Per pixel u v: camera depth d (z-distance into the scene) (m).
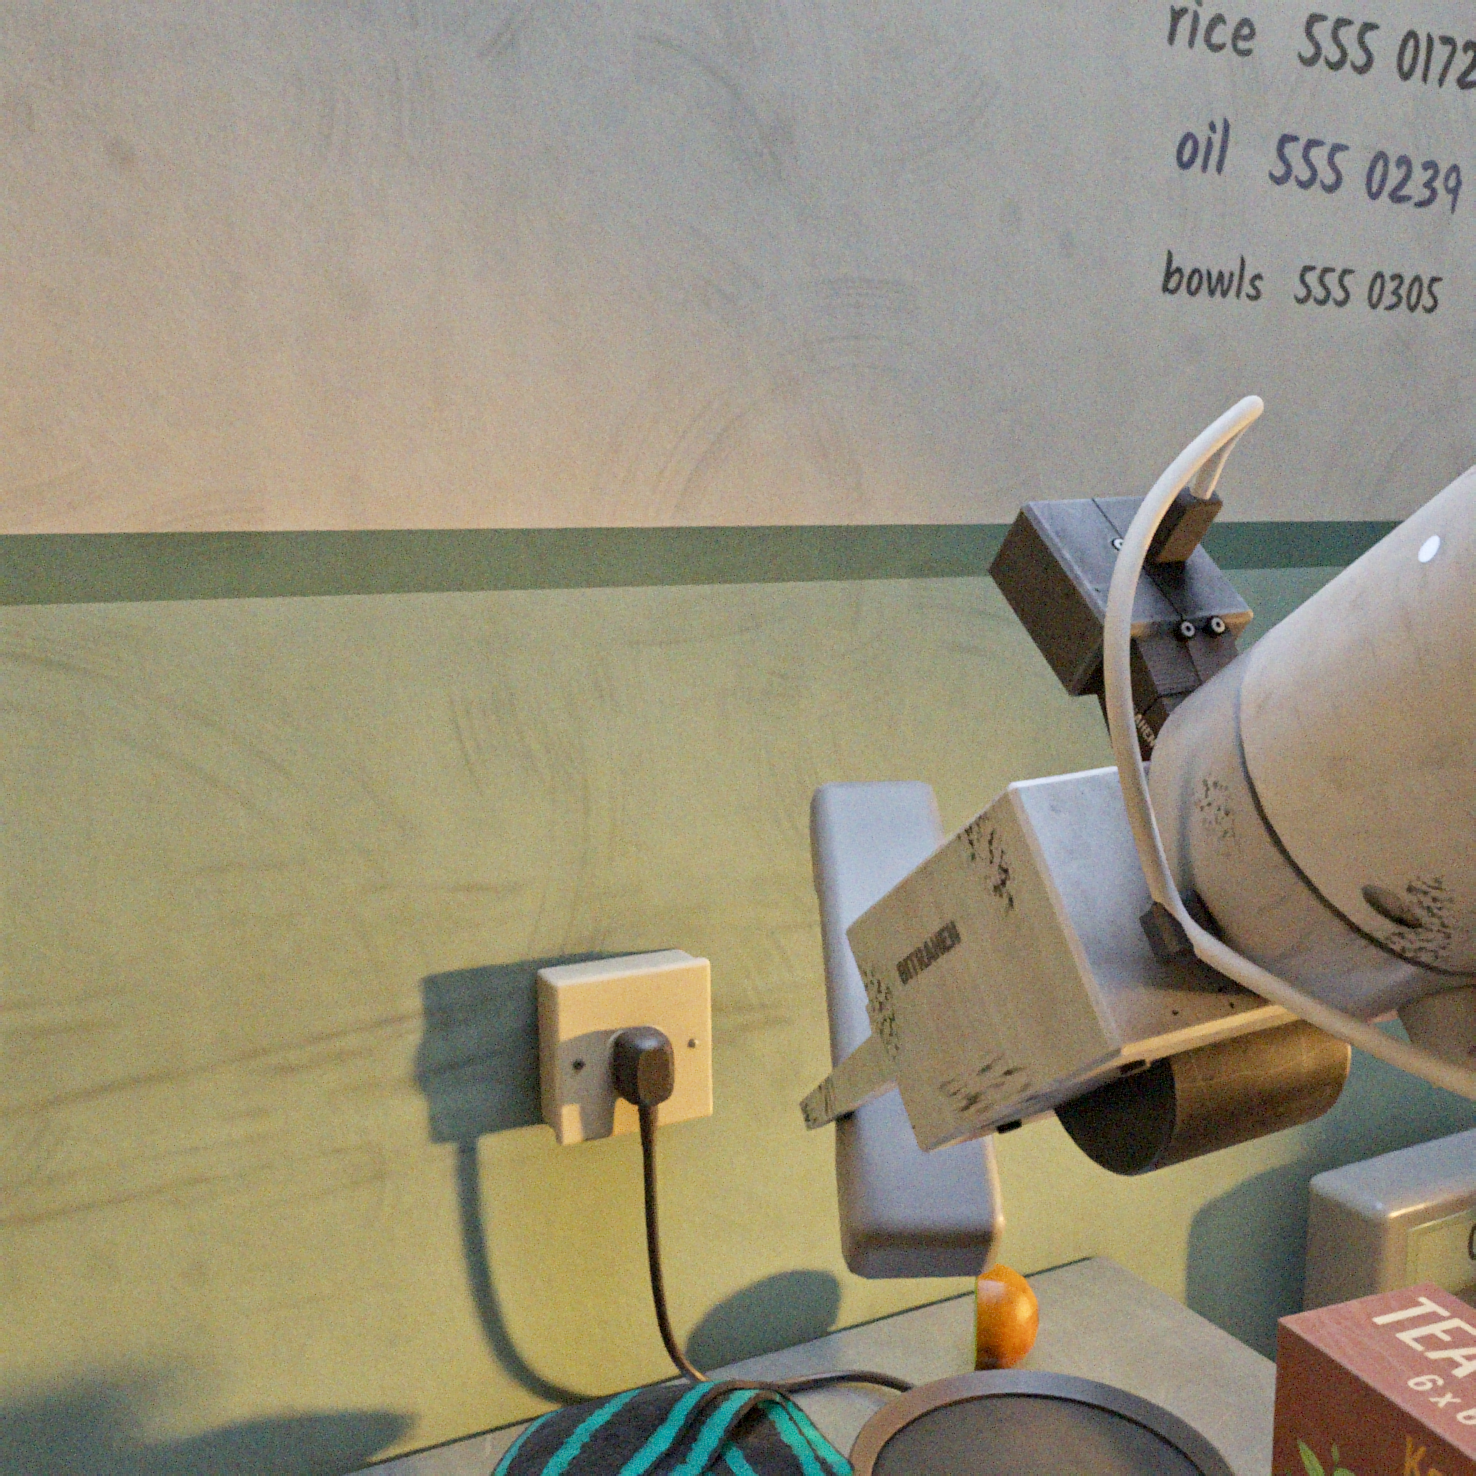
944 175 0.787
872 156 0.766
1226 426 0.290
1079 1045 0.283
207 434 0.636
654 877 0.758
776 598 0.771
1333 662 0.239
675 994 0.732
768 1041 0.800
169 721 0.643
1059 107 0.815
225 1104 0.673
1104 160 0.833
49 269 0.602
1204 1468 0.681
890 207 0.774
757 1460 0.660
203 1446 0.686
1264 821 0.254
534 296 0.694
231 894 0.664
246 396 0.642
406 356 0.671
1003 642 0.840
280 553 0.656
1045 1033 0.292
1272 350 0.906
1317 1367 0.598
